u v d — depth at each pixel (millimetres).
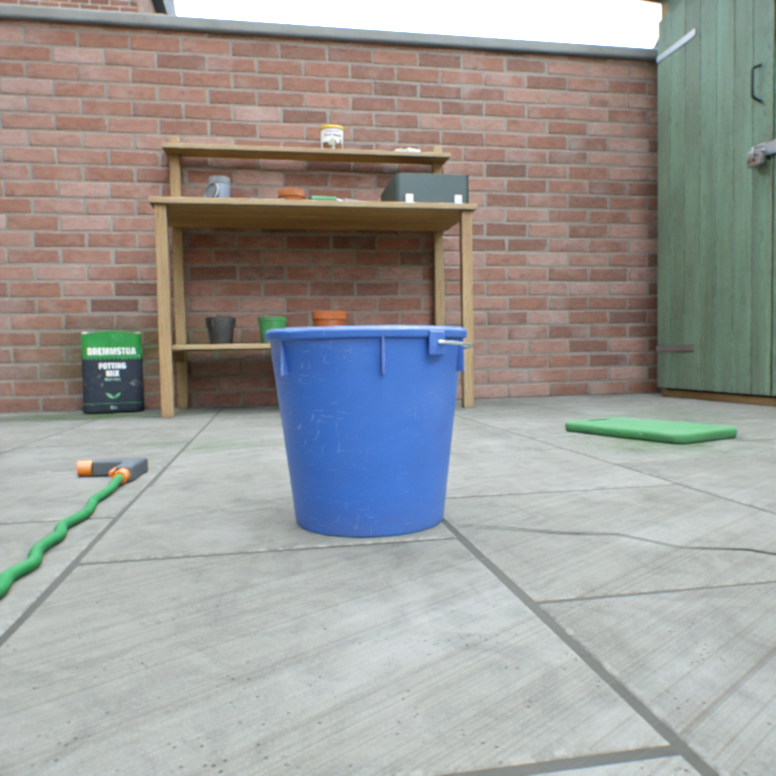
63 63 2995
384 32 3207
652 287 3554
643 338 3561
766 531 832
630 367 3554
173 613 602
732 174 2775
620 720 412
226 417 2604
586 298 3490
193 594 650
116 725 418
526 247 3420
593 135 3455
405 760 376
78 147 3022
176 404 3149
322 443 828
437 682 465
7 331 3006
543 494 1081
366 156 3127
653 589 640
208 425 2318
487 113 3348
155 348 3121
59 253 3029
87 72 3012
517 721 413
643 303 3548
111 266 3068
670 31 3168
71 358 3057
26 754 389
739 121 2725
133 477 1255
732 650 505
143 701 447
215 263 3149
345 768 369
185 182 3111
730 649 507
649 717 419
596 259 3489
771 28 2540
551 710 425
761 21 2590
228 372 3184
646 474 1244
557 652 508
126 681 476
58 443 1871
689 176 3056
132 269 3084
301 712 429
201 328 3155
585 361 3505
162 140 3082
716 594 621
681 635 533
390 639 537
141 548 809
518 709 427
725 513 929
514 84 3366
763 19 2579
